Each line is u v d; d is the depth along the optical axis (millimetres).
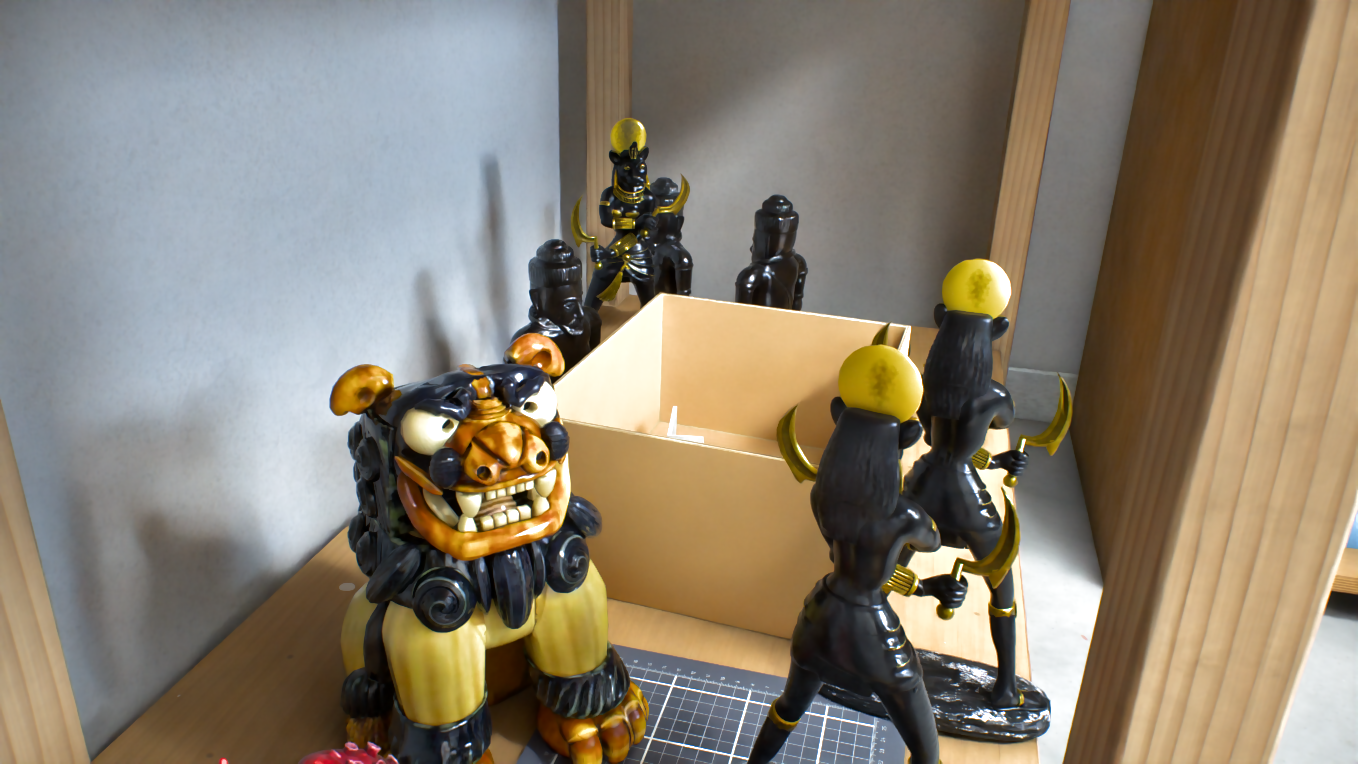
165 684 716
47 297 578
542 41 1229
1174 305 304
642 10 1392
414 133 958
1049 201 1347
